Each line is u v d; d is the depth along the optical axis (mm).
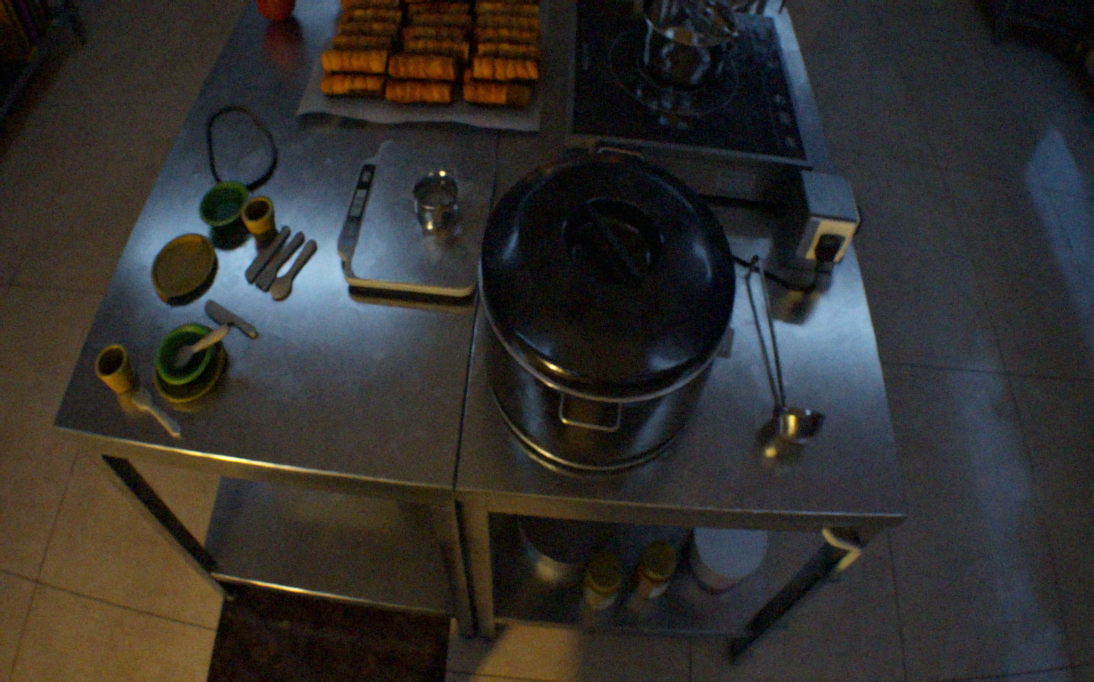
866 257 2336
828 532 1015
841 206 1088
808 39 3032
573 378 815
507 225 906
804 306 1141
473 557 1205
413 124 1354
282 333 1095
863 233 2396
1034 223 2475
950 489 1872
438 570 1557
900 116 2772
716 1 1289
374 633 1667
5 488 1805
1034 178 2624
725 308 859
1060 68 3138
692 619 1503
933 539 1792
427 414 1026
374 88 1364
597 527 1616
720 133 1207
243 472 1043
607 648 1660
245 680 1585
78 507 1794
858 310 1140
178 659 1598
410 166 1251
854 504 955
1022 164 2667
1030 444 1946
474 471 981
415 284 1114
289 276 1146
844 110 2765
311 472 977
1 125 2697
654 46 1243
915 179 2564
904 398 2037
